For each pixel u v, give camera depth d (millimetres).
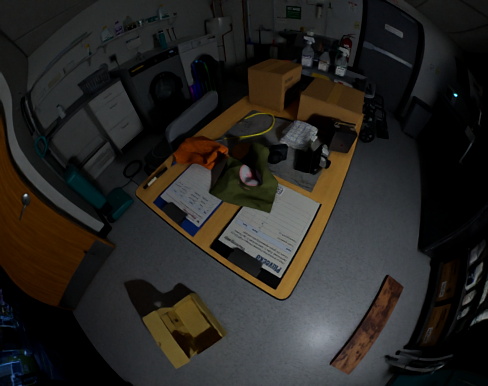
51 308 646
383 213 1326
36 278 519
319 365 792
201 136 764
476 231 474
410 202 1358
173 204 589
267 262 478
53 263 713
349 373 693
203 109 920
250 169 591
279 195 587
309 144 674
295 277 454
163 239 1320
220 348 904
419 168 1580
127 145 1945
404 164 1614
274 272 462
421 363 377
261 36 2263
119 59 1504
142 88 1479
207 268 1195
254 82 782
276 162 650
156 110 1796
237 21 2150
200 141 699
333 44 1574
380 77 1881
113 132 1624
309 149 697
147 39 1621
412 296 923
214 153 647
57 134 1273
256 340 928
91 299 1027
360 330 860
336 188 595
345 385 653
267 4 1656
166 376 760
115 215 1384
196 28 2105
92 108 1244
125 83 1424
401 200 1378
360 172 1569
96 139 1794
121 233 1357
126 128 1752
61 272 791
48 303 606
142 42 1597
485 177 332
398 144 1795
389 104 2121
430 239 972
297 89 874
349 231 1273
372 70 1878
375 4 762
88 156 1779
